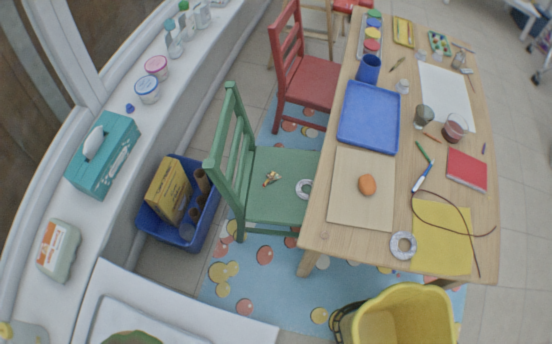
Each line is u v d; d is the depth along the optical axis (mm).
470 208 760
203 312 576
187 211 1337
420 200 770
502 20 2477
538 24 2233
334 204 759
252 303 1152
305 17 1575
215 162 738
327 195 777
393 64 1034
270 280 1201
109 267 608
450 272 669
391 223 735
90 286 580
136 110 856
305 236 724
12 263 545
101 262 612
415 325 924
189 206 1349
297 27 1228
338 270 1224
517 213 1340
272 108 1630
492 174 816
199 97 1521
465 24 2259
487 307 1100
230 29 1636
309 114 1616
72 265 618
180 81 913
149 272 1194
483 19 2387
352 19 1169
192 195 1376
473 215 749
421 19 2193
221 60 1658
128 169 758
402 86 944
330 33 1434
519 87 1879
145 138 806
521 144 1583
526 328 1004
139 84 828
